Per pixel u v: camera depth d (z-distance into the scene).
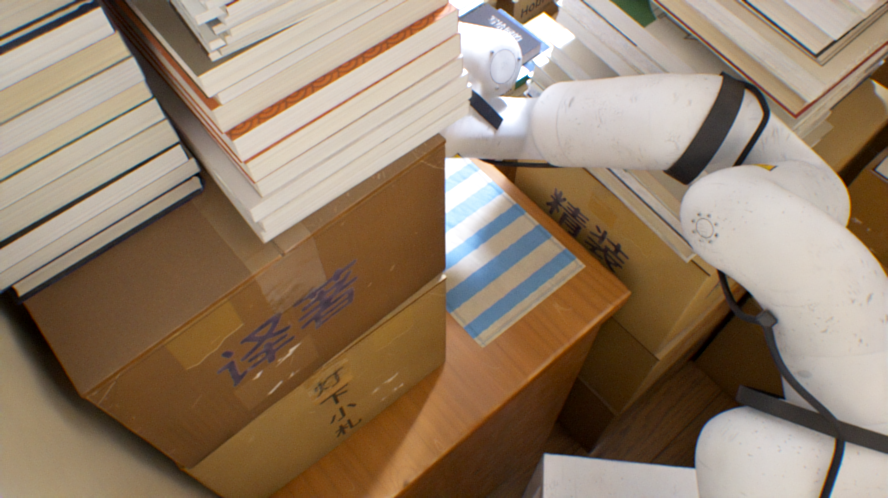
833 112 0.963
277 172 0.426
